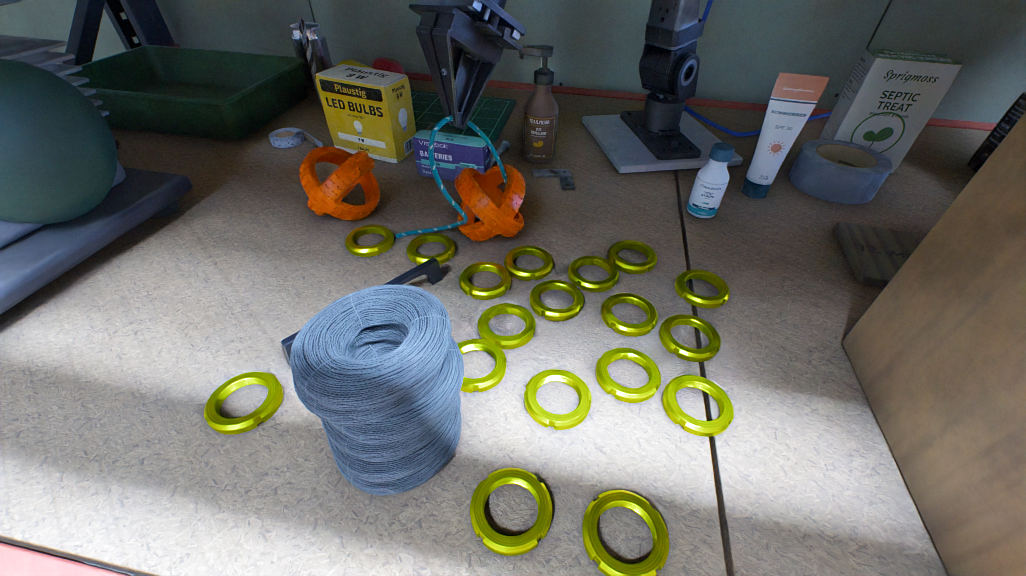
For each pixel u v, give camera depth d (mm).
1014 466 262
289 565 289
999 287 288
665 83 683
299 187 646
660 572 291
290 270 508
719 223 602
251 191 634
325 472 335
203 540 299
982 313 297
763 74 958
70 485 324
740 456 352
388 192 642
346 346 289
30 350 414
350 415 263
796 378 411
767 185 639
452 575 287
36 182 437
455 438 343
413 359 265
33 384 387
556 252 545
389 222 585
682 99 705
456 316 459
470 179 507
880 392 379
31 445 346
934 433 319
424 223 585
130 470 333
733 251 555
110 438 351
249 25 1108
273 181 657
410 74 1040
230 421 354
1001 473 269
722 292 483
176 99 706
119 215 512
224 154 717
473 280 502
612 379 394
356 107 668
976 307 302
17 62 422
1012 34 838
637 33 953
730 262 538
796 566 295
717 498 338
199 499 318
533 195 646
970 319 305
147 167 679
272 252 531
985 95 907
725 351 433
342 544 298
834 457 354
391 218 592
